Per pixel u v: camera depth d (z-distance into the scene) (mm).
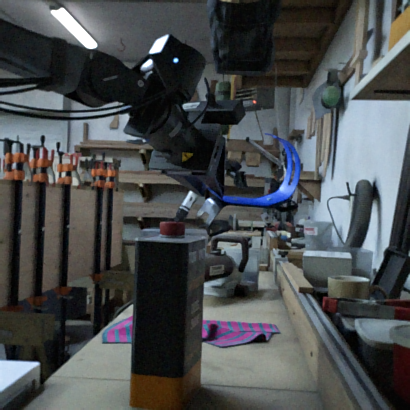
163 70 746
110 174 3339
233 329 1091
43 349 2073
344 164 3039
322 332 788
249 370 841
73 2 5262
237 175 4279
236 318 1206
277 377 814
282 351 955
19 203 2201
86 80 701
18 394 702
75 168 2707
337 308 976
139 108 763
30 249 2377
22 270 2314
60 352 2689
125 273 3219
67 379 774
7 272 2191
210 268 1430
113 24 5861
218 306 1335
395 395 593
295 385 782
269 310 1310
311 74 4667
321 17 3365
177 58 765
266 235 3458
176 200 7323
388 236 2067
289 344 1004
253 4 1988
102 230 3293
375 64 1230
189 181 885
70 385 750
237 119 840
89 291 5404
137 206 6973
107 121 7389
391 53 1025
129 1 5130
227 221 7274
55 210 2616
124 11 5445
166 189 7332
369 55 2526
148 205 6972
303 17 3373
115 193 3517
